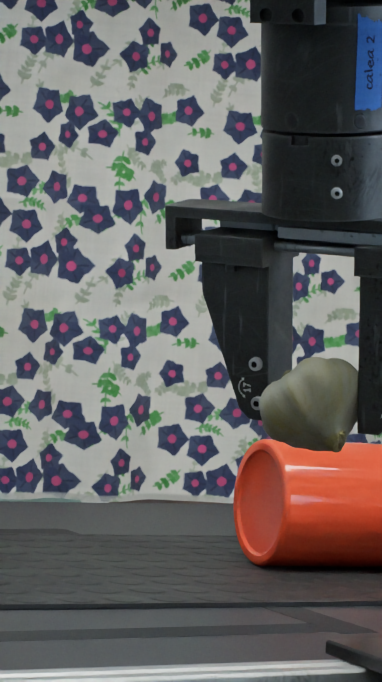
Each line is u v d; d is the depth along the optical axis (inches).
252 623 37.64
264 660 33.90
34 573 41.35
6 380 55.54
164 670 28.39
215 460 58.86
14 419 55.70
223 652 34.38
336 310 60.42
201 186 57.92
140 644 34.59
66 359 56.70
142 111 56.26
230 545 48.24
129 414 57.20
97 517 53.01
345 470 44.32
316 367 33.13
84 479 56.85
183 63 57.30
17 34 54.64
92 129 56.08
